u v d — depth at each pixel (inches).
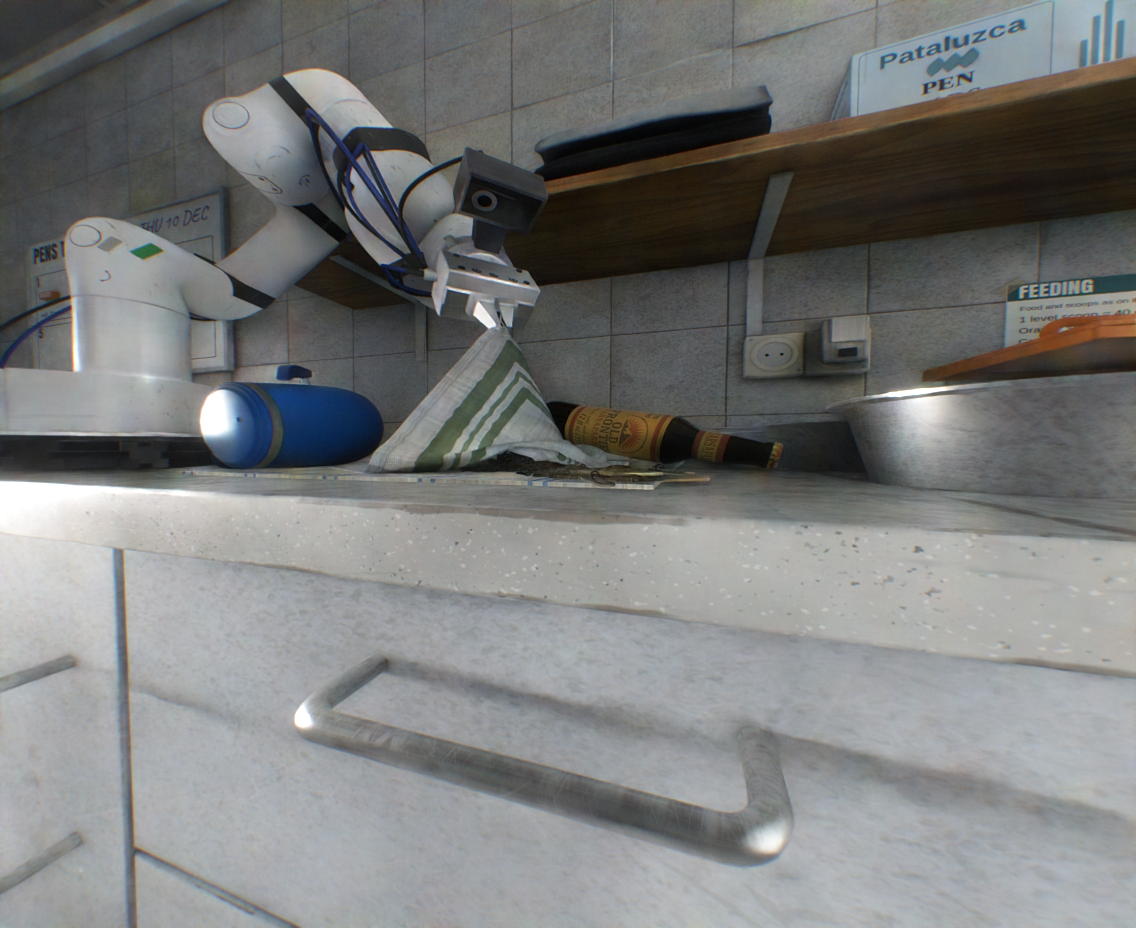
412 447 10.04
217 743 7.35
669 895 4.91
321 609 6.47
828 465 12.27
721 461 13.22
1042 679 3.77
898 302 22.85
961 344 22.05
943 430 6.19
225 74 38.34
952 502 5.06
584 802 3.62
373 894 6.34
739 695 4.59
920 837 4.10
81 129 45.49
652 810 3.50
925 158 16.29
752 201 19.15
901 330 22.85
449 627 5.74
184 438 13.75
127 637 8.08
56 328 47.42
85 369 14.12
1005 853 3.89
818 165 16.71
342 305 34.99
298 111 14.23
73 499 7.11
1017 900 3.88
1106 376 4.75
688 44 25.76
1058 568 3.10
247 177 15.89
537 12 28.75
